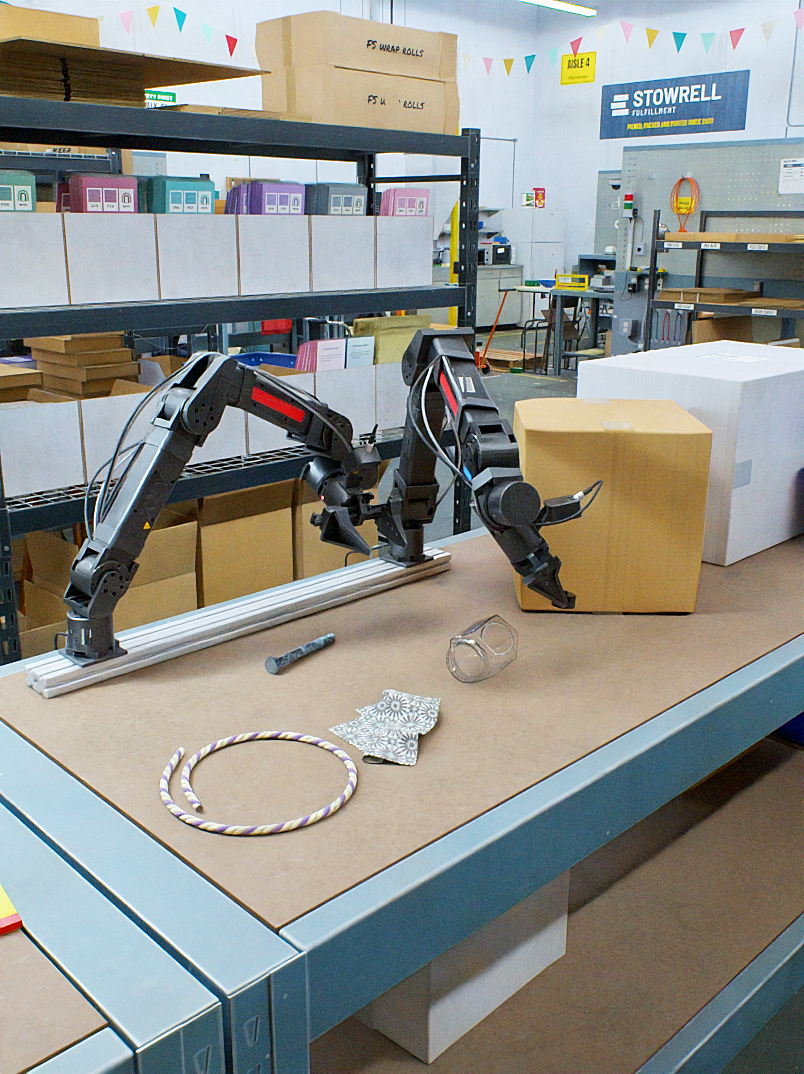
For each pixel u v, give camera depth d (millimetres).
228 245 3366
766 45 12586
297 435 1636
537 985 1719
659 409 1806
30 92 2821
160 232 3188
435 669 1496
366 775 1209
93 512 3043
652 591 1692
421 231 3934
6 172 2868
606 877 2004
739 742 1465
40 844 1073
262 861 1046
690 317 7122
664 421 1696
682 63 13397
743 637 1619
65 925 951
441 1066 1553
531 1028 1628
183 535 3462
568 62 14599
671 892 1960
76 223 2993
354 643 1586
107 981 881
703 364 2065
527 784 1192
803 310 5856
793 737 2807
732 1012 1666
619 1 13861
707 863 2050
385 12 12949
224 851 1062
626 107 14089
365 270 3786
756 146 6457
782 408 1972
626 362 2100
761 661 1533
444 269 13719
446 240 14513
